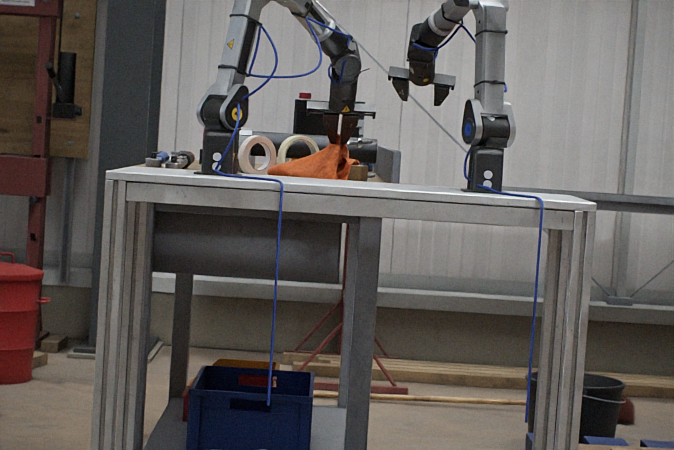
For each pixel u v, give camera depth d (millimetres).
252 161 3854
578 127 7128
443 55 7105
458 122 7124
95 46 7095
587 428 4832
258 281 7067
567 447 3017
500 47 3152
